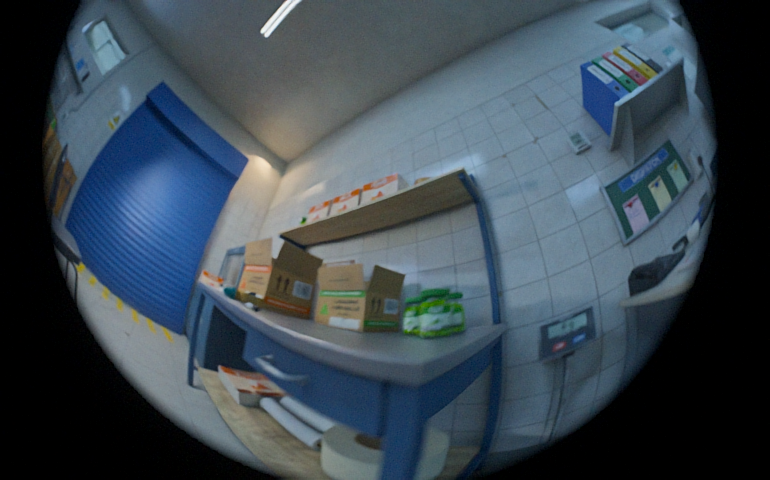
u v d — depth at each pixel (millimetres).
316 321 713
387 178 1178
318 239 1493
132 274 778
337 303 719
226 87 2430
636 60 360
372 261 1168
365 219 1185
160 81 1768
